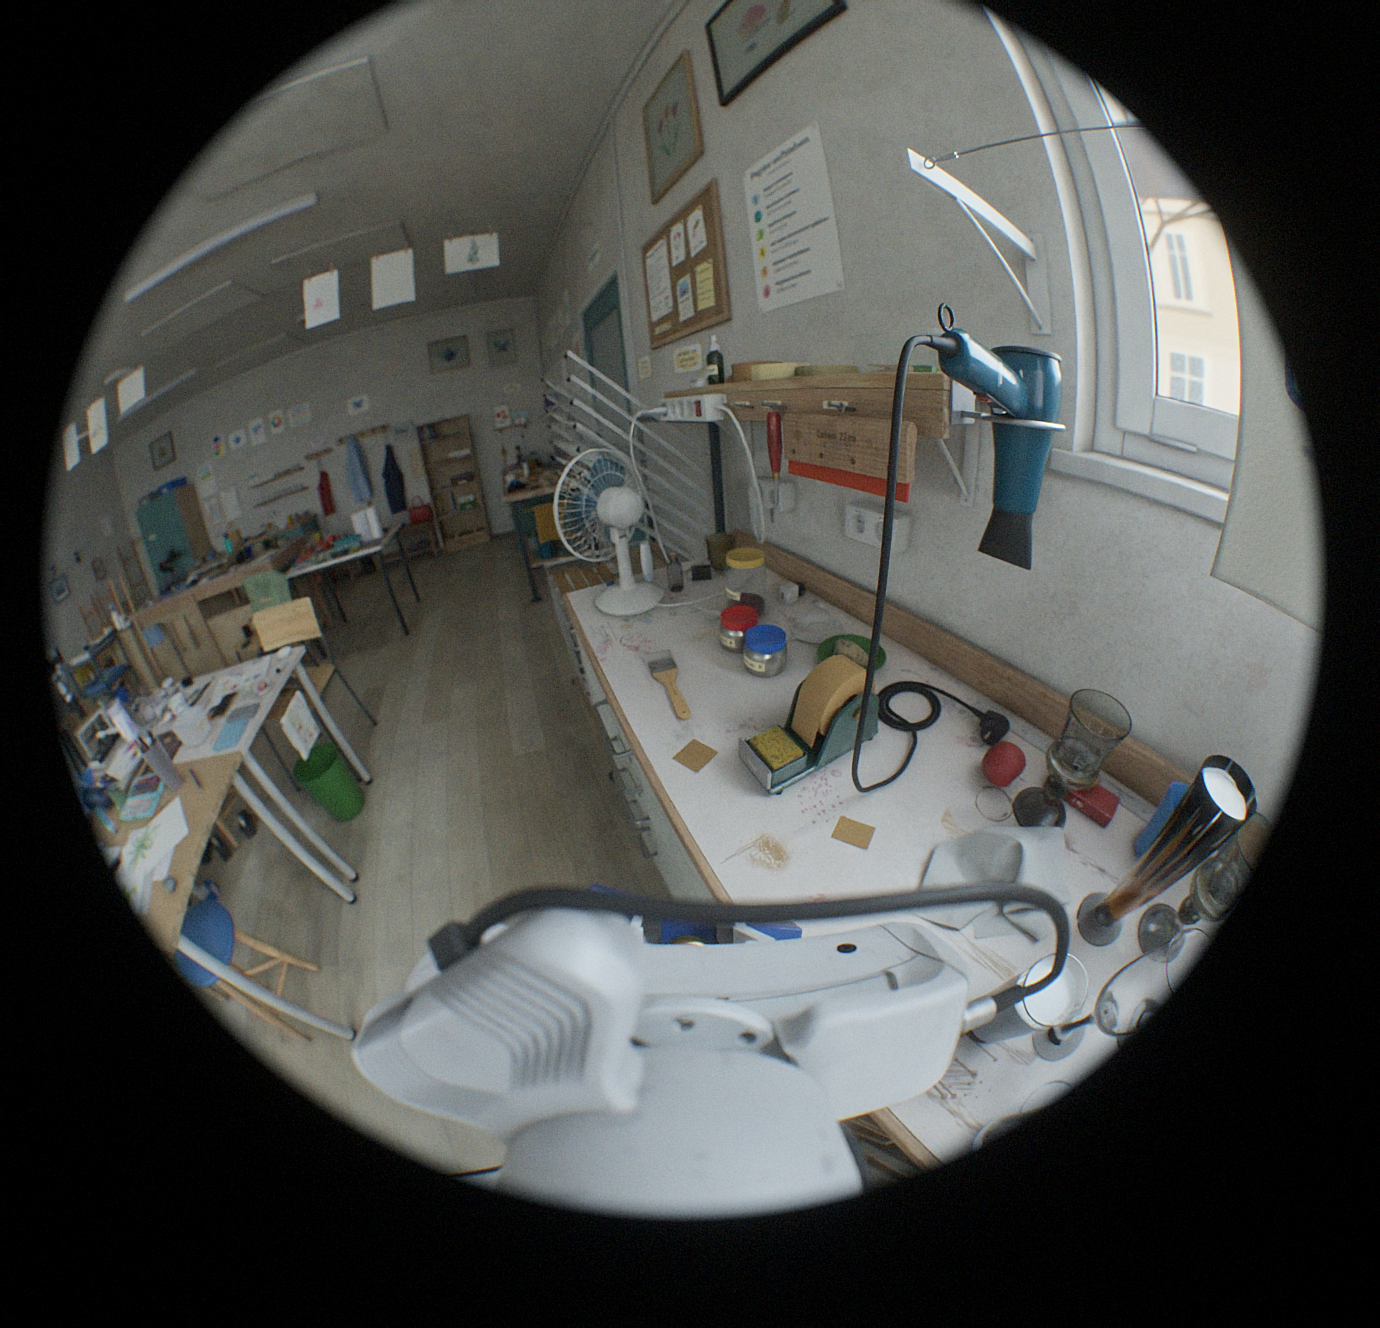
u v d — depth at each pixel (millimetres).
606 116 1201
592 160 1551
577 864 1173
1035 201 269
